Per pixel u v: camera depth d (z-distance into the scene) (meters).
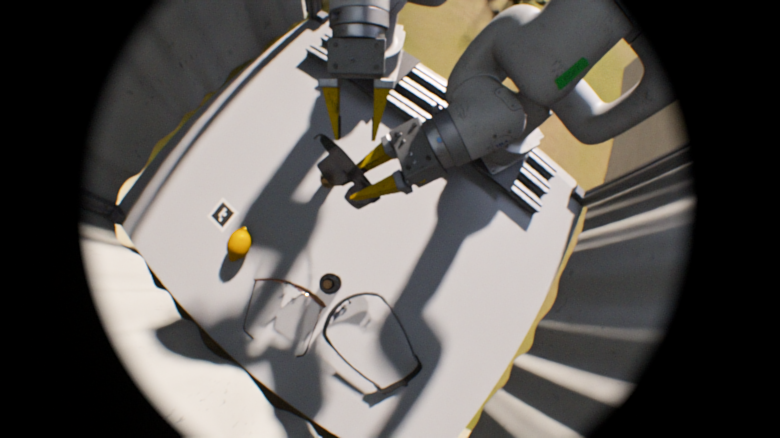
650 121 1.504
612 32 0.169
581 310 0.464
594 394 0.289
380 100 0.340
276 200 0.569
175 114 0.565
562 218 0.639
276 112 0.628
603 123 0.323
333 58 0.302
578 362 0.381
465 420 0.480
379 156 0.368
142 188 0.533
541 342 0.511
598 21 0.167
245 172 0.578
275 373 0.470
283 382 0.467
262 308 0.505
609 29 0.168
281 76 0.659
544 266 0.597
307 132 0.621
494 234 0.604
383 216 0.587
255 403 0.408
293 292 0.522
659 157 0.402
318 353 0.494
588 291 0.477
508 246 0.600
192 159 0.570
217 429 0.271
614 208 0.538
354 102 0.658
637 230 0.426
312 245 0.553
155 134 0.547
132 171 0.518
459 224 0.601
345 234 0.567
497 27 0.249
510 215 0.622
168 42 0.426
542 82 0.227
